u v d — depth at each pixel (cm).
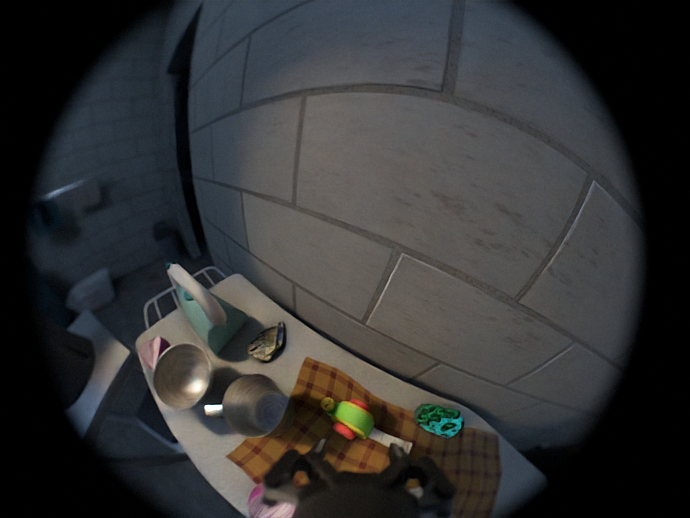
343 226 28.2
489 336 20.5
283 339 32.5
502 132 9.8
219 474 8.2
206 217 66.9
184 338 25.5
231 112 29.0
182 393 15.5
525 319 15.6
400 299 28.2
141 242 121.4
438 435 16.9
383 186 21.3
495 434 13.5
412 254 23.6
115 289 87.9
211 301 23.4
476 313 20.8
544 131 6.4
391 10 6.4
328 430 18.6
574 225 7.5
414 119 14.8
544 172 8.5
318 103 19.4
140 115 61.4
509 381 20.0
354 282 32.5
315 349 32.0
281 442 15.6
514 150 9.9
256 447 14.0
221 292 39.0
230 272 77.2
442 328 25.7
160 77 50.0
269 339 30.6
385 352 37.9
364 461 14.3
